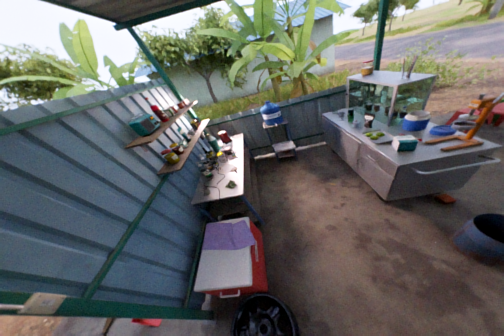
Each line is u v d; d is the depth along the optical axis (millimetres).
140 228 1137
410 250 1400
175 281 1234
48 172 791
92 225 879
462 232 1238
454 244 1329
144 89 1677
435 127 1453
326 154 2831
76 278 750
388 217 1677
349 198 1983
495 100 995
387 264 1362
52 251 711
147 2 1534
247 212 2055
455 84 3779
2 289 581
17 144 729
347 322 1151
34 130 799
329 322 1173
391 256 1400
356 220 1737
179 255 1360
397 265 1339
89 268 804
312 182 2364
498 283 1120
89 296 746
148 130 1282
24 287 627
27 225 685
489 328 983
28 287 635
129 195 1150
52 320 1693
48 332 1607
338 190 2125
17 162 710
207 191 1602
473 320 1021
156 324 1427
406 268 1309
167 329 1381
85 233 839
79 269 770
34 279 651
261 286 1268
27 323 1735
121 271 927
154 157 1502
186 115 2451
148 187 1344
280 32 3779
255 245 1481
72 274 743
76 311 663
